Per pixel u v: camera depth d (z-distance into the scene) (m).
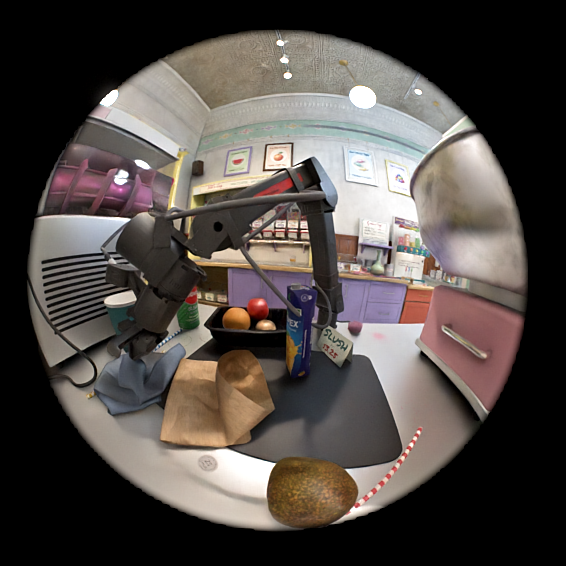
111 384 0.102
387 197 1.656
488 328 0.064
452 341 0.146
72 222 0.086
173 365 0.194
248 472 0.068
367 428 0.112
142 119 0.667
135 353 0.149
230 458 0.082
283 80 0.916
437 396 0.112
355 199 1.769
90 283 0.153
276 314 0.433
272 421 0.141
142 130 0.161
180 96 0.848
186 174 1.999
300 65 0.572
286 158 1.814
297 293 0.196
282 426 0.133
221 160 1.991
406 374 0.195
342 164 1.695
